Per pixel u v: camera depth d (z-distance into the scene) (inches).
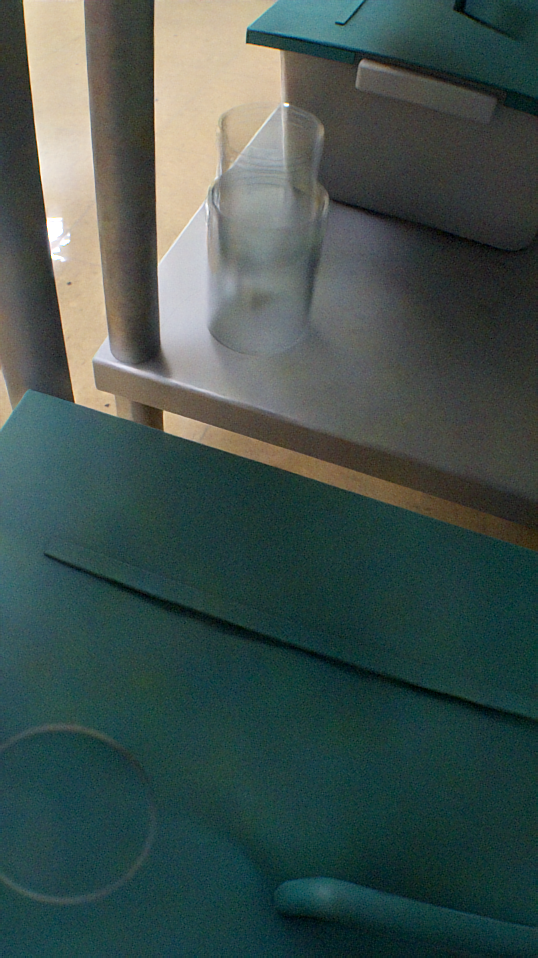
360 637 10.43
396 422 21.61
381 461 21.44
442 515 31.33
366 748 9.52
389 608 10.71
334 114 24.27
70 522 11.17
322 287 24.68
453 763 9.44
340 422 21.48
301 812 8.99
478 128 22.76
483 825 8.95
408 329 23.83
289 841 8.76
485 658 10.33
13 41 10.34
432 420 21.75
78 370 34.59
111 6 13.54
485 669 10.23
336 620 10.56
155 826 8.76
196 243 25.61
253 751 9.42
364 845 8.77
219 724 9.60
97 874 8.34
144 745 9.36
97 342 35.65
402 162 24.99
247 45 56.16
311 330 23.49
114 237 18.60
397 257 25.90
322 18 22.70
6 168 12.00
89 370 34.62
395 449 21.07
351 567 11.05
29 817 8.67
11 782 8.91
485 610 10.76
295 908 7.56
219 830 8.79
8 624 10.17
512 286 25.55
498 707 9.82
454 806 9.09
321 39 21.54
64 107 48.79
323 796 9.12
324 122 24.68
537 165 23.05
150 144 16.87
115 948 7.81
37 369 16.00
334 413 21.65
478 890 8.44
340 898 7.18
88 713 9.55
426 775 9.33
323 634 10.32
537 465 21.09
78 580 10.64
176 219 41.44
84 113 48.30
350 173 26.15
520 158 23.09
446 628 10.57
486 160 23.67
